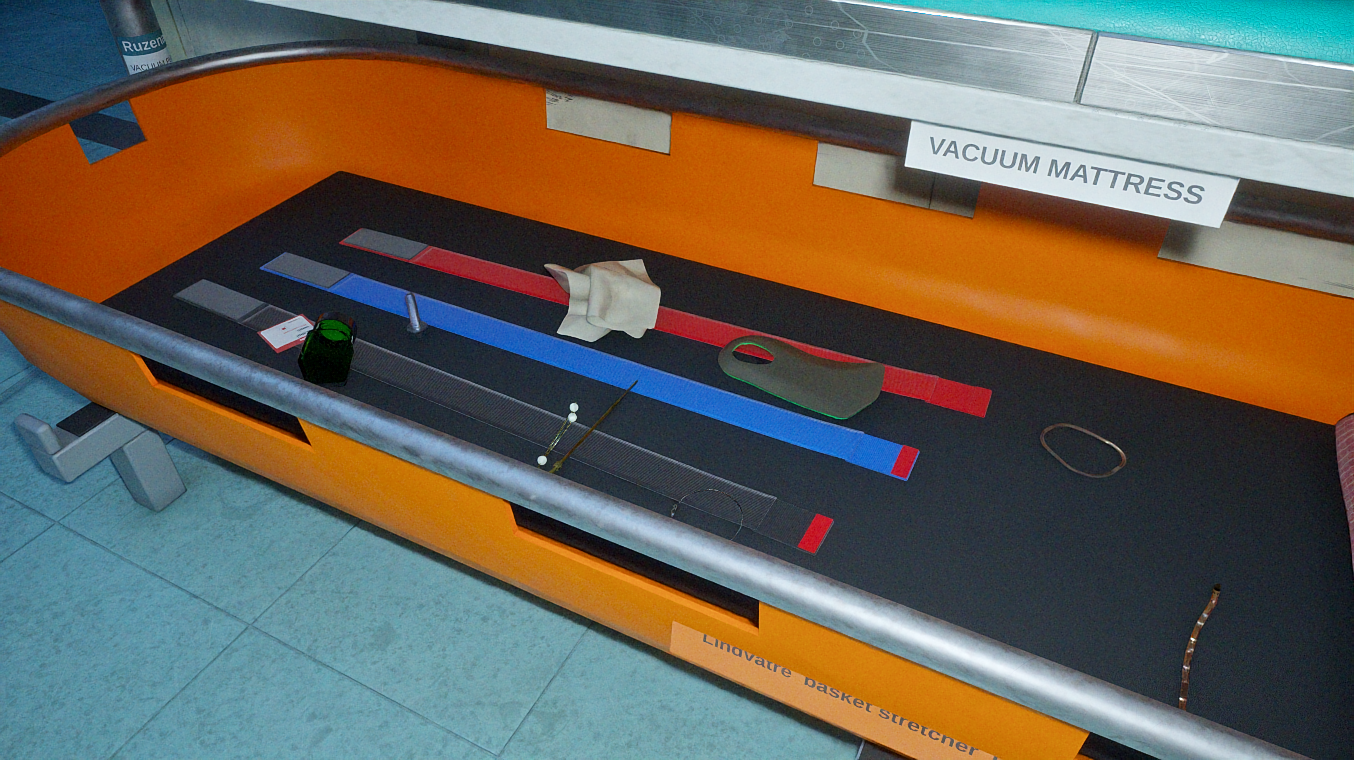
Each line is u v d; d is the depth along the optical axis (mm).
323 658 838
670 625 587
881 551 699
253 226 1115
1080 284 920
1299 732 579
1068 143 382
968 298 973
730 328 933
